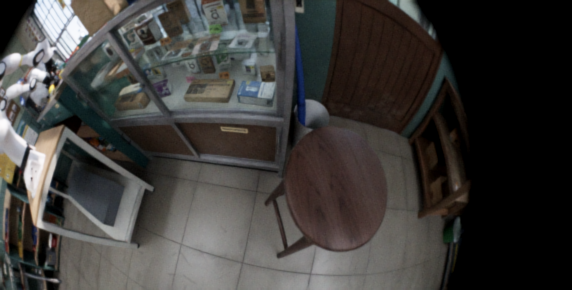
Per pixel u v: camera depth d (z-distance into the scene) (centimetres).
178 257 96.1
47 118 71.7
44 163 43.3
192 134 83.1
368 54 50.7
